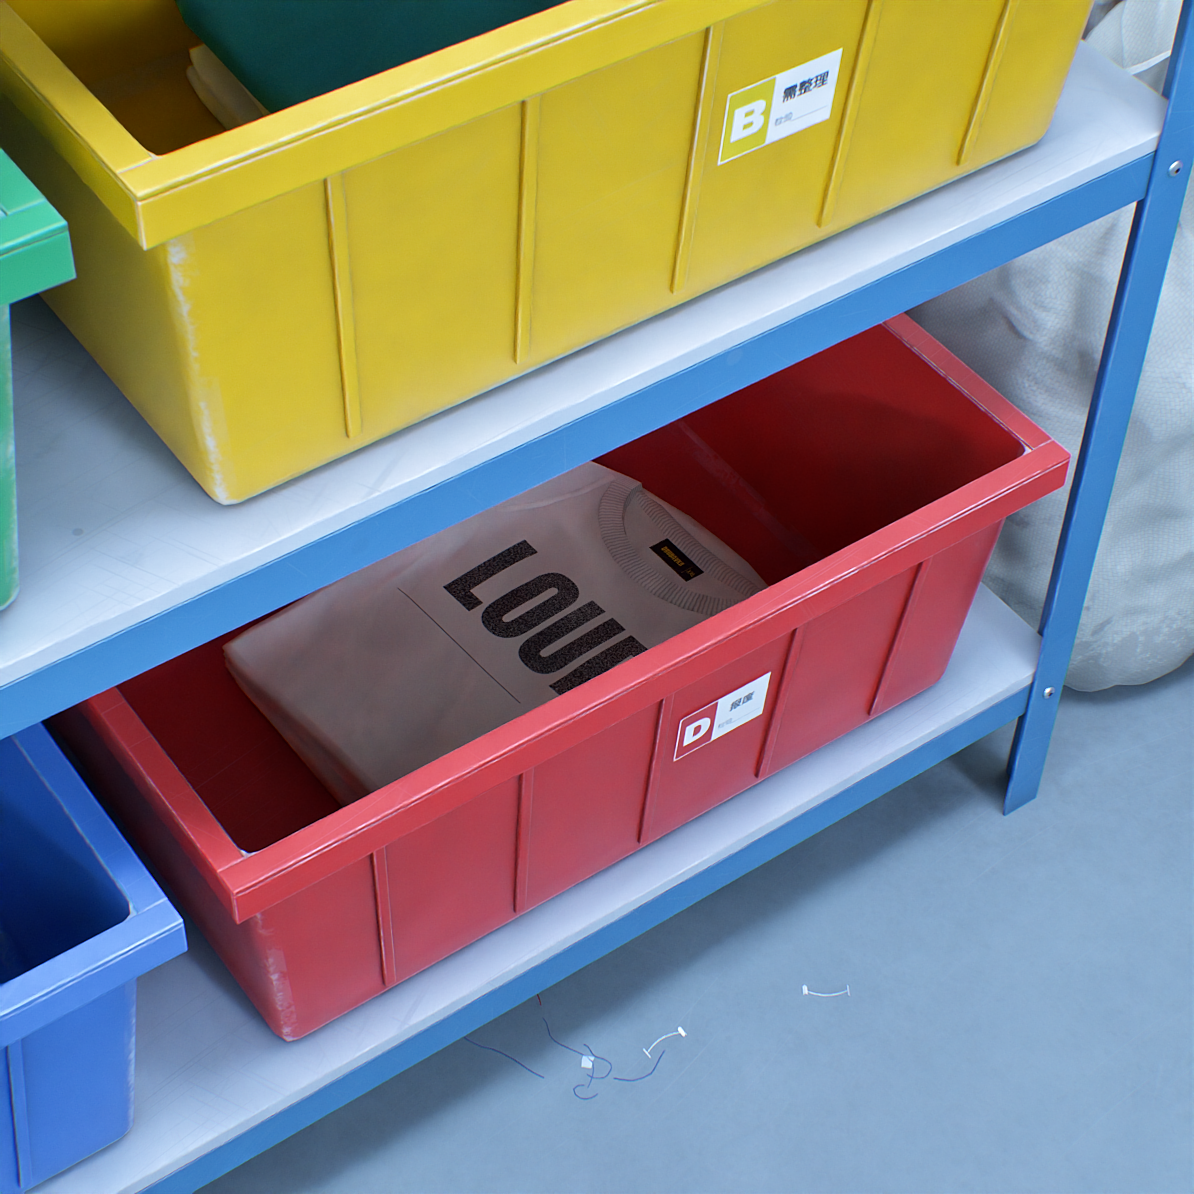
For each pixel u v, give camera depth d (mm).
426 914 1493
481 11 1327
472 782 1380
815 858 1822
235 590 1170
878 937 1775
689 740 1541
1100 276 1695
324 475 1197
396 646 1688
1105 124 1406
